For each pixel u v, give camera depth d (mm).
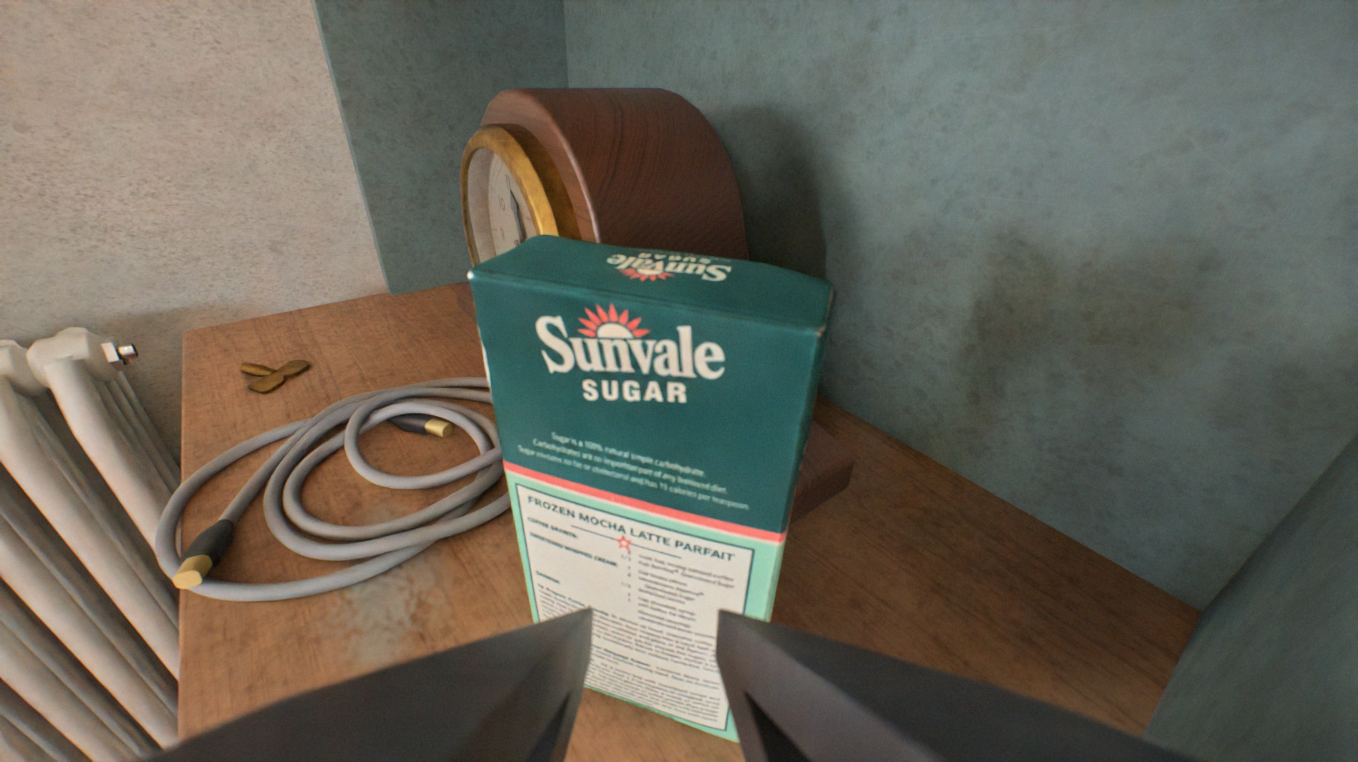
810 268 389
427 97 499
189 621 239
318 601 250
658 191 277
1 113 450
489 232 372
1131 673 233
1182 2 207
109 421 460
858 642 241
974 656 237
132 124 498
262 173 570
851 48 316
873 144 323
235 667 222
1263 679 132
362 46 455
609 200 261
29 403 450
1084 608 261
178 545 527
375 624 241
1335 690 97
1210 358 231
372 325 497
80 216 503
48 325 521
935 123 291
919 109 296
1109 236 246
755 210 414
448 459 339
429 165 525
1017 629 250
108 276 532
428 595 254
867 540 293
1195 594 261
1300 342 209
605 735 205
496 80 529
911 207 316
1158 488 260
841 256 365
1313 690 105
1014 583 272
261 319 499
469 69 511
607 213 260
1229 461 236
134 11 471
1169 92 217
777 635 81
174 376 598
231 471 323
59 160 480
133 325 559
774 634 82
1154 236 234
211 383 404
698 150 297
